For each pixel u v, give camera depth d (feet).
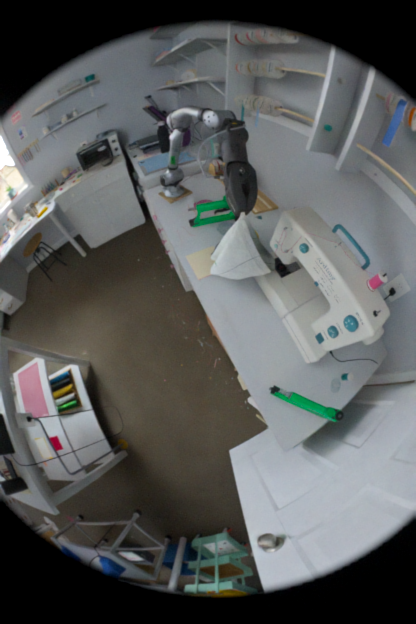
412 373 1.281
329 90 0.449
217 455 3.303
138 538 1.757
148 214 5.911
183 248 2.266
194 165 2.906
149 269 5.012
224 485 2.960
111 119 2.617
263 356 1.796
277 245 1.566
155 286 4.814
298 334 1.672
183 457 3.260
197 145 3.264
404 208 0.865
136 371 3.999
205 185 2.831
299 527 0.594
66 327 4.323
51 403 2.117
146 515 2.353
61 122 1.535
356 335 1.072
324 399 1.608
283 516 0.850
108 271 5.007
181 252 2.242
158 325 4.427
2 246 2.700
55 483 2.163
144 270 5.001
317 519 0.591
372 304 0.985
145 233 5.542
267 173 2.515
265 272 1.770
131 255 5.210
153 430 3.489
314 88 0.668
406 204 0.817
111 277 4.927
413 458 0.431
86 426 3.030
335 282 1.108
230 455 3.034
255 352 1.811
